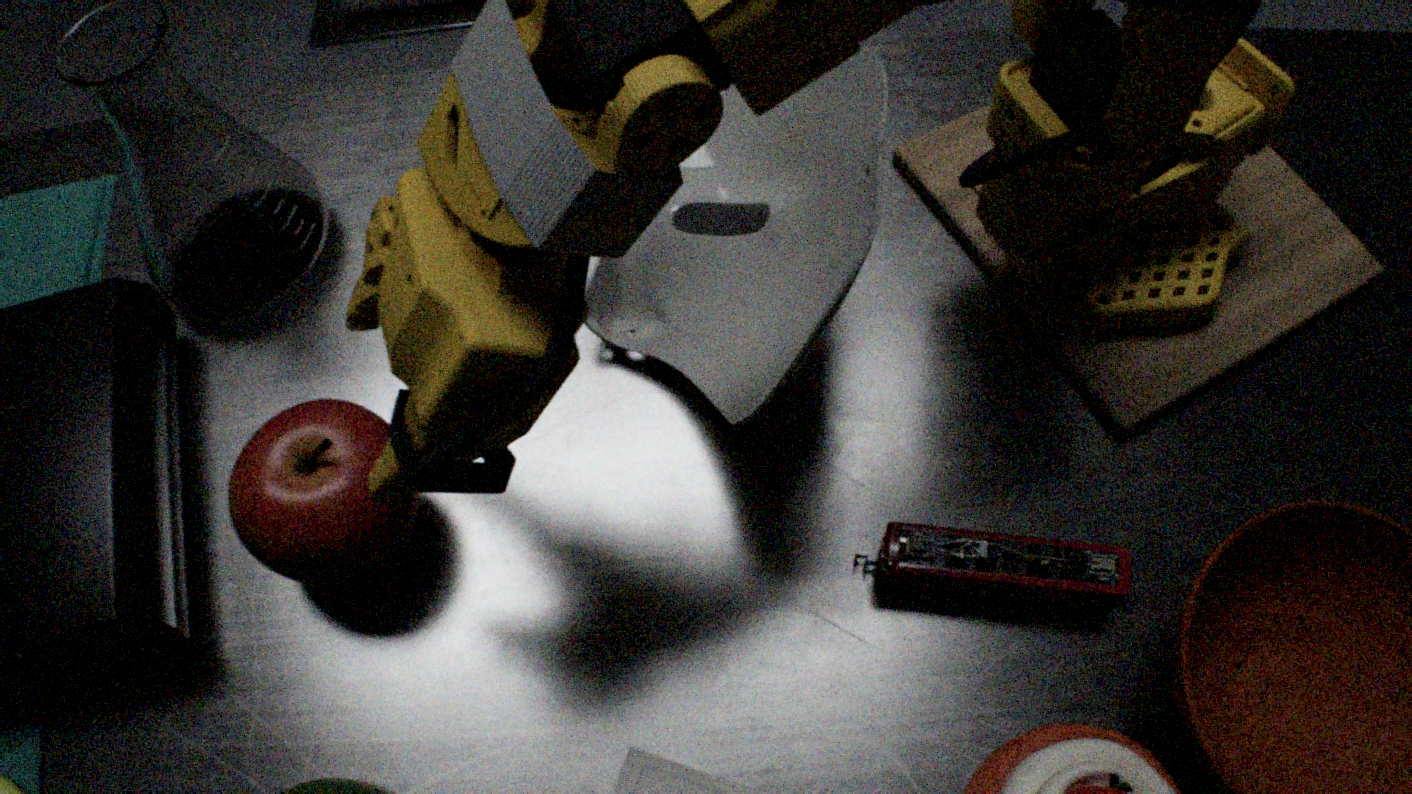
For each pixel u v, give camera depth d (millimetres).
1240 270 425
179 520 385
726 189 414
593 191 225
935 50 492
